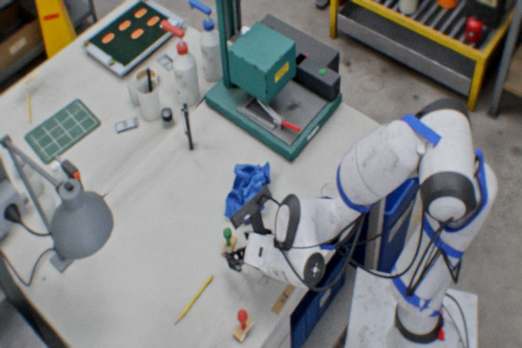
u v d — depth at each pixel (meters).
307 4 3.876
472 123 3.138
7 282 1.575
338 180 1.250
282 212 1.370
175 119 2.072
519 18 2.780
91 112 2.114
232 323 1.523
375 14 3.649
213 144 1.915
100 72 2.252
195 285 1.598
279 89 1.869
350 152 1.207
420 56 3.254
